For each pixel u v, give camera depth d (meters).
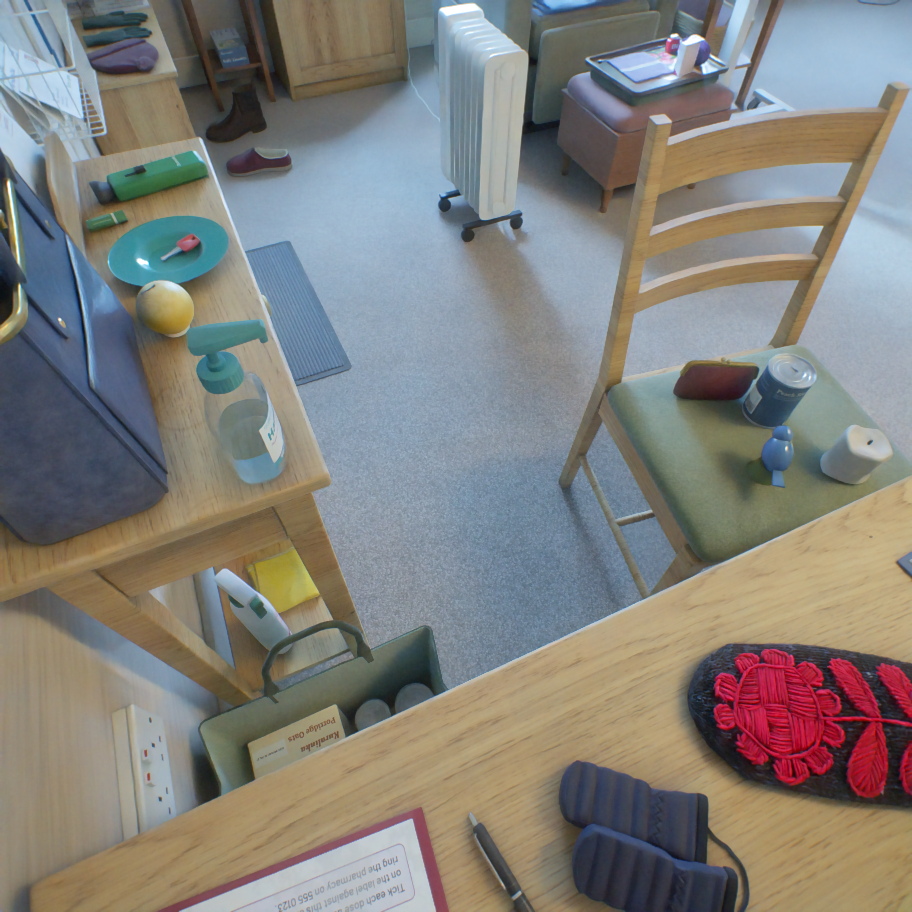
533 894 0.409
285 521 0.611
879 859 0.421
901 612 0.528
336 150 2.436
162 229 0.736
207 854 0.421
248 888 0.406
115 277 0.704
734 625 0.521
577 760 0.443
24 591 0.489
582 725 0.472
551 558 1.362
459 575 1.337
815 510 0.909
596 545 1.382
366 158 2.400
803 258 1.019
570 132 2.147
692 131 0.811
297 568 1.118
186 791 0.789
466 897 0.408
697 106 1.952
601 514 1.431
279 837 0.427
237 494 0.528
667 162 0.814
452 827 0.432
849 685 0.466
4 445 0.410
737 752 0.448
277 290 1.906
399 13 2.572
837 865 0.419
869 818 0.436
